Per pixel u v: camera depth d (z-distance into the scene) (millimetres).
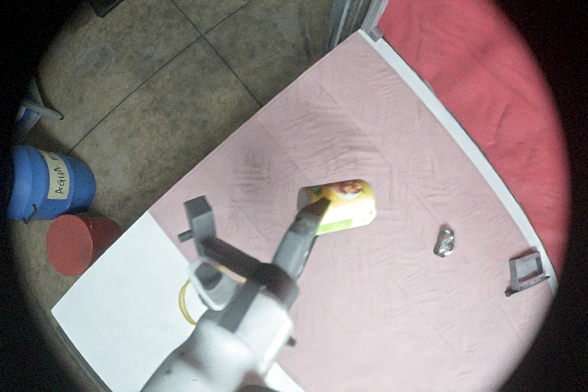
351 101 660
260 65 1504
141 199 1475
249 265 292
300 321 640
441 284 643
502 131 554
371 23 620
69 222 1168
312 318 640
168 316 641
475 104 573
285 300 260
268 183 653
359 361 636
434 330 639
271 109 660
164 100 1497
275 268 274
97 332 638
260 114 659
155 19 1518
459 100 605
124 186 1478
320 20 1515
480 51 461
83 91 1501
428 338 638
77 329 638
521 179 588
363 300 642
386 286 643
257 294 230
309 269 645
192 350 203
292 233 260
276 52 1507
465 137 658
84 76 1505
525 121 476
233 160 655
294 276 285
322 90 661
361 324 640
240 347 206
